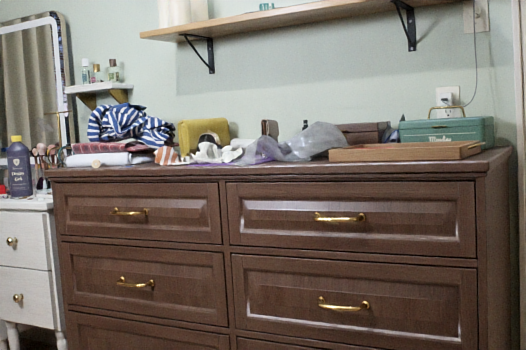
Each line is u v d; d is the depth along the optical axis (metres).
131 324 1.771
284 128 1.984
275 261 1.495
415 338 1.333
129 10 2.260
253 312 1.555
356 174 1.355
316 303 1.451
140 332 1.756
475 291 1.254
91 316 1.855
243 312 1.561
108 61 2.342
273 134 1.762
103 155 1.847
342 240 1.397
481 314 1.254
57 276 1.969
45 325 1.982
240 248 1.546
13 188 2.126
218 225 1.570
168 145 1.974
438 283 1.294
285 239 1.474
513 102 1.618
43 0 2.490
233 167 1.508
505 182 1.544
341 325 1.429
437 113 1.721
